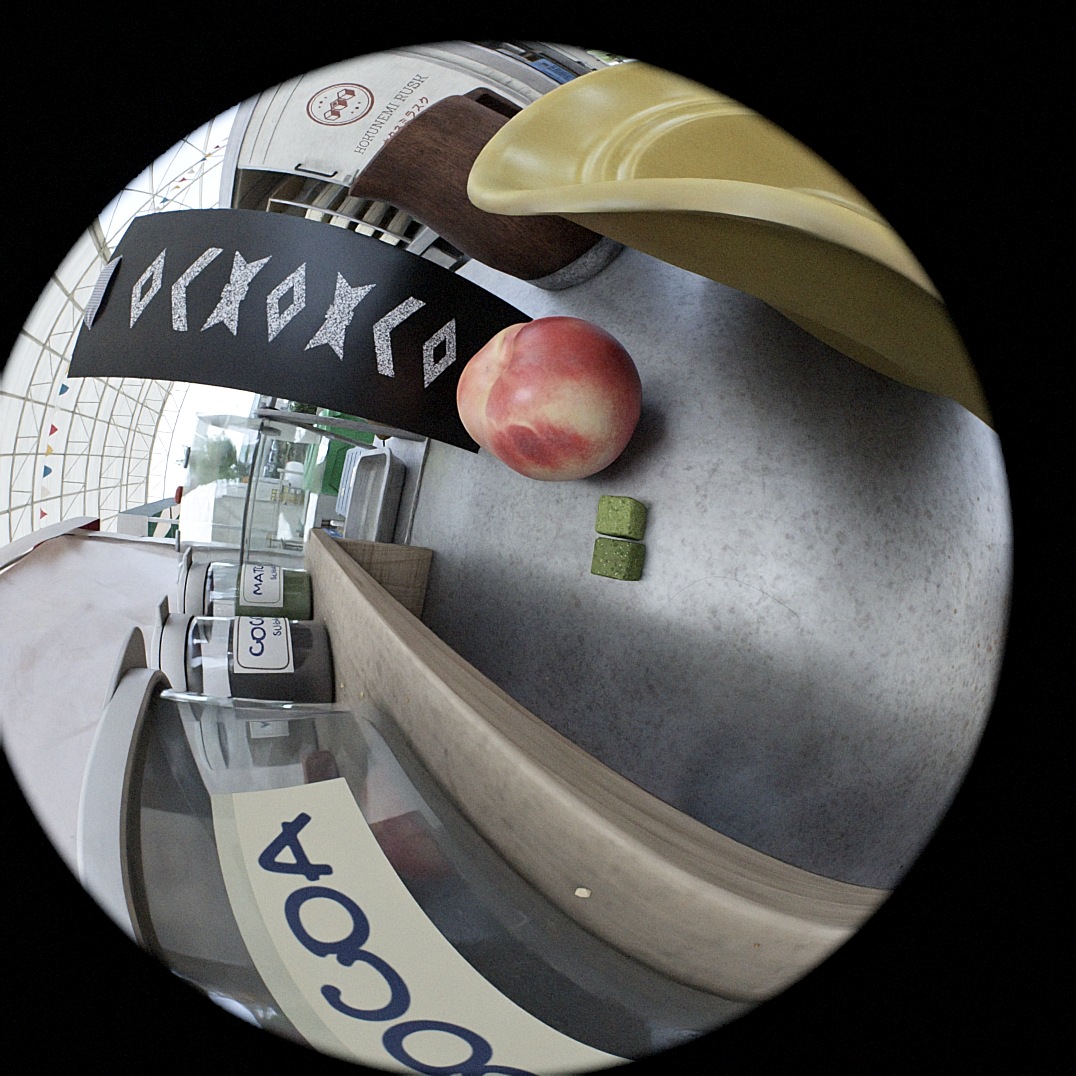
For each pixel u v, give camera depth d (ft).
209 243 0.238
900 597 0.164
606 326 0.545
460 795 0.201
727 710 0.350
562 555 0.616
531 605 0.667
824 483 0.265
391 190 0.319
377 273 0.489
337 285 0.464
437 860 0.172
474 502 0.848
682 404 0.434
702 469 0.413
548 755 0.169
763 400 0.326
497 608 0.747
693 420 0.421
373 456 1.311
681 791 0.371
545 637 0.631
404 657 0.276
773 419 0.318
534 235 0.436
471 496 0.861
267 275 0.371
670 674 0.430
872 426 0.188
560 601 0.611
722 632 0.377
